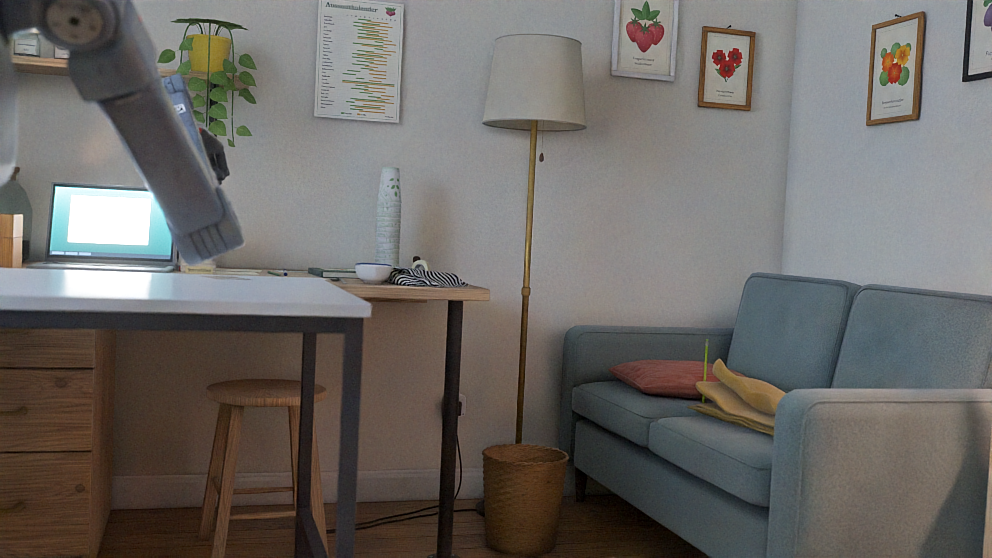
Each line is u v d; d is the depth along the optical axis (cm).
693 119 355.6
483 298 264.8
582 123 313.1
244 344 316.6
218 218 167.6
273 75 314.1
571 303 346.8
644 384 291.6
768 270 367.7
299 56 316.0
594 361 333.6
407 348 331.5
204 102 284.4
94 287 180.6
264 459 320.5
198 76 288.9
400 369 331.2
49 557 245.1
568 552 287.0
